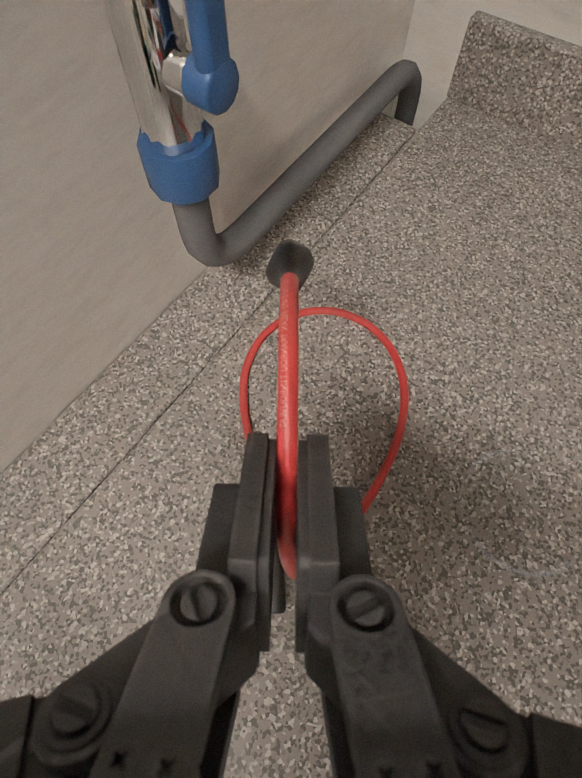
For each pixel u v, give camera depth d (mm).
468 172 369
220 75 155
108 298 267
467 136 387
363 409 284
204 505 259
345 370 295
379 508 258
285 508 116
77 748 65
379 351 301
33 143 184
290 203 297
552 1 332
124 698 66
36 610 237
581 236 341
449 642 231
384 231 344
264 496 98
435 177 367
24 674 225
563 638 231
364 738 62
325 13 292
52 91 179
